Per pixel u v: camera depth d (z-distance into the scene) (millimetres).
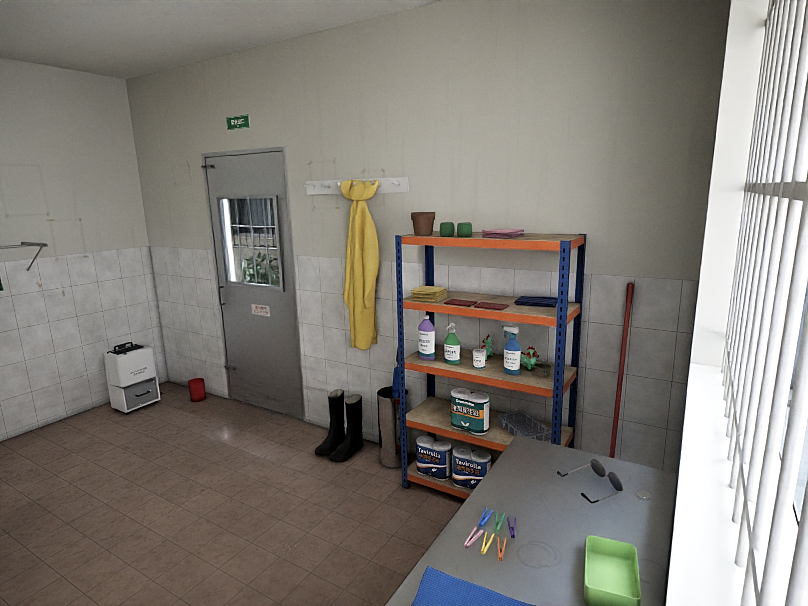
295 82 3147
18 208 3515
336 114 3032
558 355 2231
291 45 3104
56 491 2931
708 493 1001
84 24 2765
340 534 2504
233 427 3689
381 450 3108
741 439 967
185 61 3567
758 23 1456
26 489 2959
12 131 3441
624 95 2197
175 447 3414
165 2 2480
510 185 2551
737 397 1084
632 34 2134
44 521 2660
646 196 2233
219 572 2270
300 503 2763
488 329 2786
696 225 2154
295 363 3690
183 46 3211
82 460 3273
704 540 869
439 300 2600
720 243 1618
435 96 2668
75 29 2843
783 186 770
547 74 2348
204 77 3572
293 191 3345
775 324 714
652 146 2181
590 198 2360
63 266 3800
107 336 4137
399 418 3023
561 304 2177
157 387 4138
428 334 2677
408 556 2342
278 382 3836
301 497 2818
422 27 2627
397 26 2701
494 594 1068
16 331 3576
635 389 2431
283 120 3264
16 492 2931
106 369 3945
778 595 749
